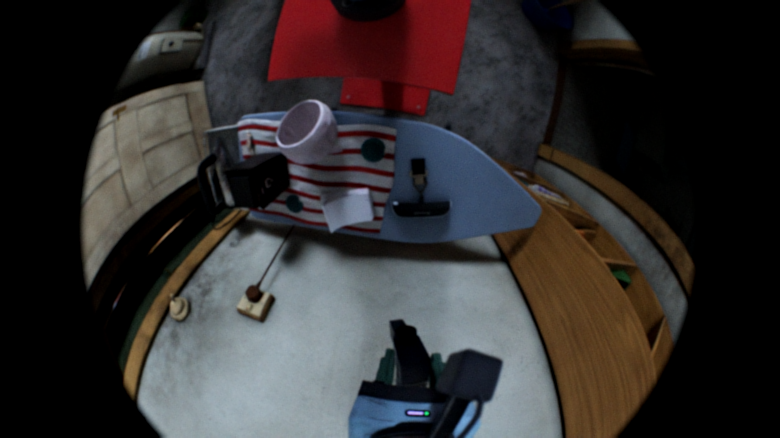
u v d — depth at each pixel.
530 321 0.479
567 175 0.843
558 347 0.323
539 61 0.707
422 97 1.011
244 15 0.484
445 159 0.435
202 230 1.224
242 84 0.896
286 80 0.936
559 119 0.932
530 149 1.124
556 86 0.781
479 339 0.431
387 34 0.260
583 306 0.290
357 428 0.080
